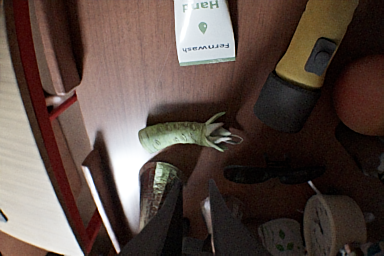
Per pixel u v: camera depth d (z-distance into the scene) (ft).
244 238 0.235
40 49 3.525
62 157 4.578
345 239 0.680
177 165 0.959
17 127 0.771
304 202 1.050
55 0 0.546
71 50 0.664
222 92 0.740
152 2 0.595
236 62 0.678
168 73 0.715
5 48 0.587
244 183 0.971
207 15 0.553
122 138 0.893
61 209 1.089
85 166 0.850
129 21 0.629
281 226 1.105
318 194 0.903
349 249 0.628
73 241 1.312
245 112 0.779
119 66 0.713
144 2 0.596
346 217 0.720
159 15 0.614
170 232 0.275
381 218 1.125
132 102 0.790
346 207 0.754
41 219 1.189
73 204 1.232
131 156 0.949
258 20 0.602
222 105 0.769
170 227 0.278
